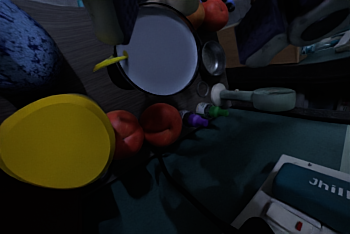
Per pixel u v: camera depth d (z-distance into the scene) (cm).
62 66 17.0
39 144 5.2
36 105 5.1
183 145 36.0
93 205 24.1
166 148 37.0
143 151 30.9
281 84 128.8
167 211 20.0
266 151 25.1
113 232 18.1
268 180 16.0
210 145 32.7
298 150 22.2
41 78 12.9
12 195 7.5
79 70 20.8
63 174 6.0
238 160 25.6
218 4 26.4
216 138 34.6
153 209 20.9
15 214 7.1
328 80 76.3
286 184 11.7
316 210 9.8
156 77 15.7
